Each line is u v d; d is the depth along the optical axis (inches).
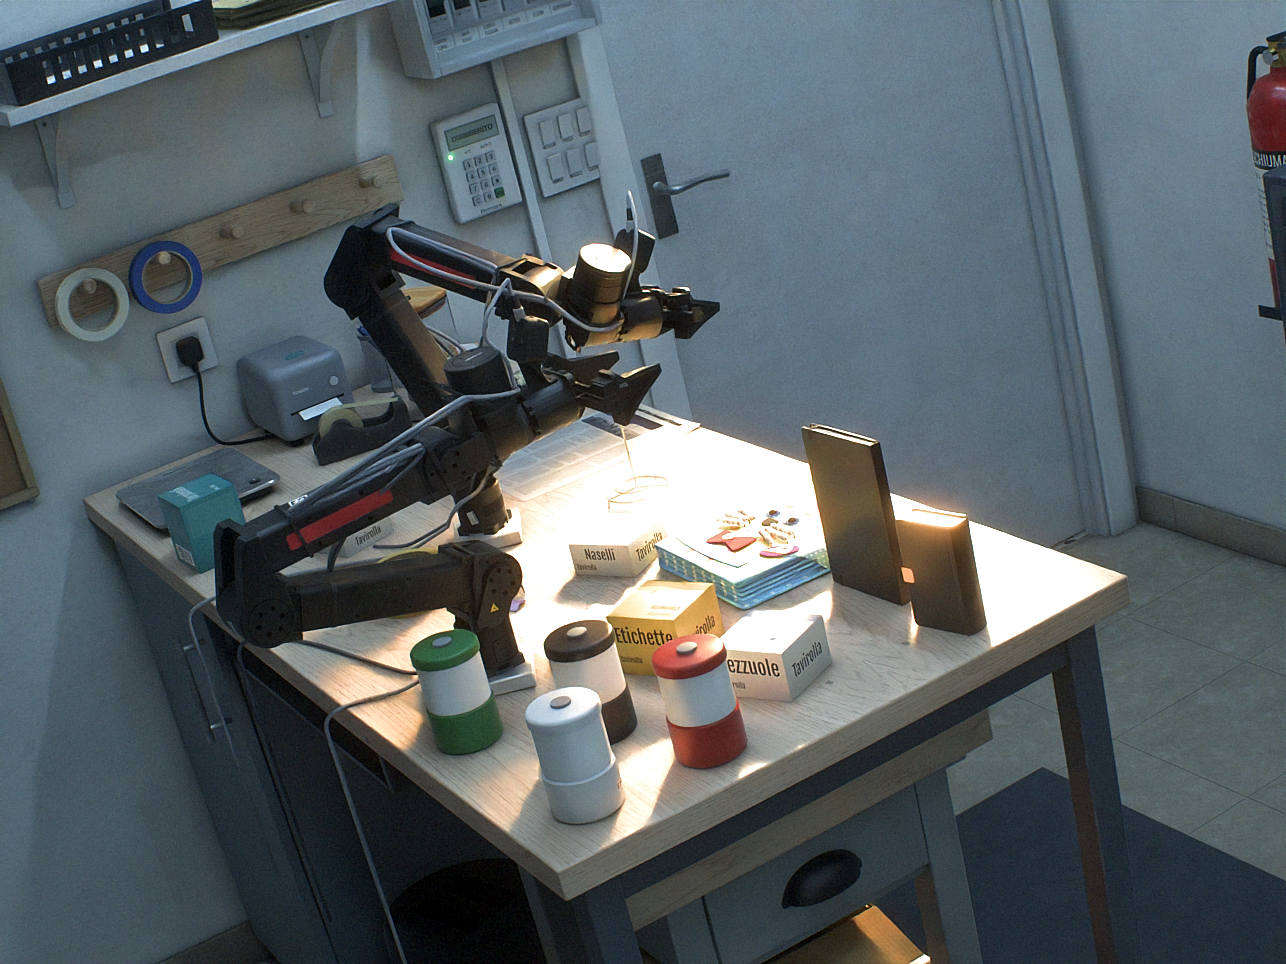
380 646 97.56
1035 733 146.87
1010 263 165.76
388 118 134.91
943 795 90.31
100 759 133.22
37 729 130.66
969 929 92.74
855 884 88.75
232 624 84.33
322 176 133.10
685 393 149.64
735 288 153.34
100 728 132.84
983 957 123.40
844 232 157.20
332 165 133.62
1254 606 156.27
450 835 125.39
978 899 129.25
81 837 133.50
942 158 160.47
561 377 89.80
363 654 97.14
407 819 123.70
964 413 166.28
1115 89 158.25
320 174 133.33
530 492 111.75
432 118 136.45
